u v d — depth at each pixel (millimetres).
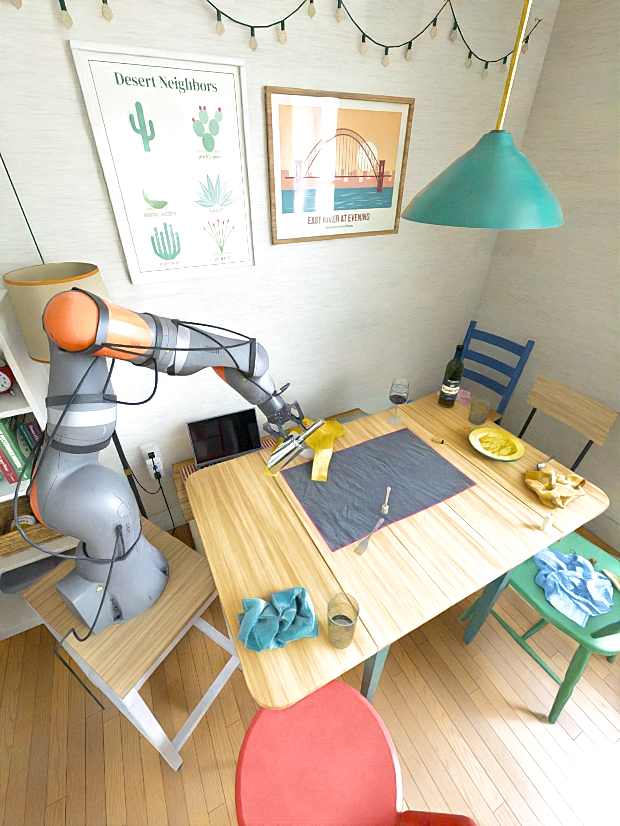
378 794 864
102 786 1193
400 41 1355
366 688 1196
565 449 2030
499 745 1276
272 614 877
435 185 678
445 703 1375
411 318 2084
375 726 966
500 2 1447
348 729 963
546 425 2093
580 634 1153
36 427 1306
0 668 1474
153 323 819
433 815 719
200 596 1048
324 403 2106
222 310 1556
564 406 1727
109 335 731
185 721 1332
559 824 1123
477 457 1410
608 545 1944
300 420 1137
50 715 1348
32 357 1101
